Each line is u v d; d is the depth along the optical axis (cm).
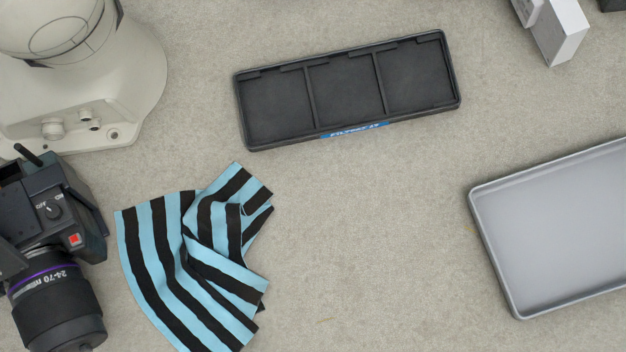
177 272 97.3
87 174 103.5
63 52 75.0
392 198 100.9
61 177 91.1
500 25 105.7
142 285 99.7
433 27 106.1
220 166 103.0
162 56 105.8
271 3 108.0
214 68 106.2
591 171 100.1
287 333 97.6
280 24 107.2
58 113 98.3
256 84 104.6
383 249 99.5
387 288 98.3
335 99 103.6
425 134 102.7
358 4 107.4
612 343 95.7
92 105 97.8
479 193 100.0
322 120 103.0
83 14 70.8
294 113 103.4
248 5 108.1
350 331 97.3
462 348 96.3
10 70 96.6
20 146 86.9
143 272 100.0
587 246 97.9
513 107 103.0
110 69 94.8
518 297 96.9
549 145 101.6
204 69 106.2
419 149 102.3
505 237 98.6
